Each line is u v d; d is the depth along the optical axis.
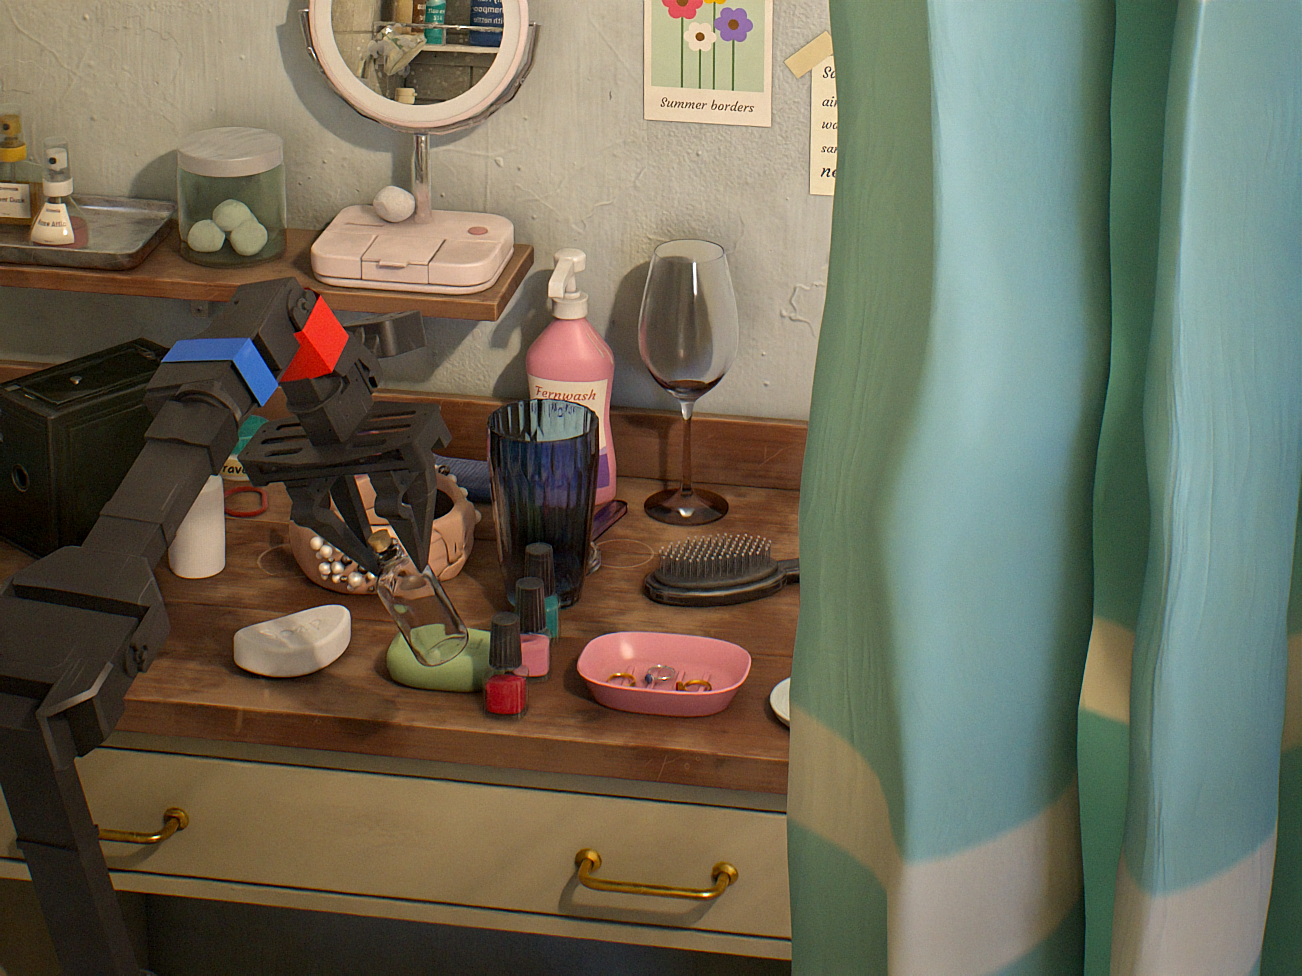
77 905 1.934
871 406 0.805
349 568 2.508
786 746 2.294
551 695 2.364
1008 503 0.758
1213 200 0.718
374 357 2.191
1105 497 0.891
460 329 2.739
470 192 2.703
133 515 1.968
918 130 0.776
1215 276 0.724
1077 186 0.750
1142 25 0.852
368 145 2.708
